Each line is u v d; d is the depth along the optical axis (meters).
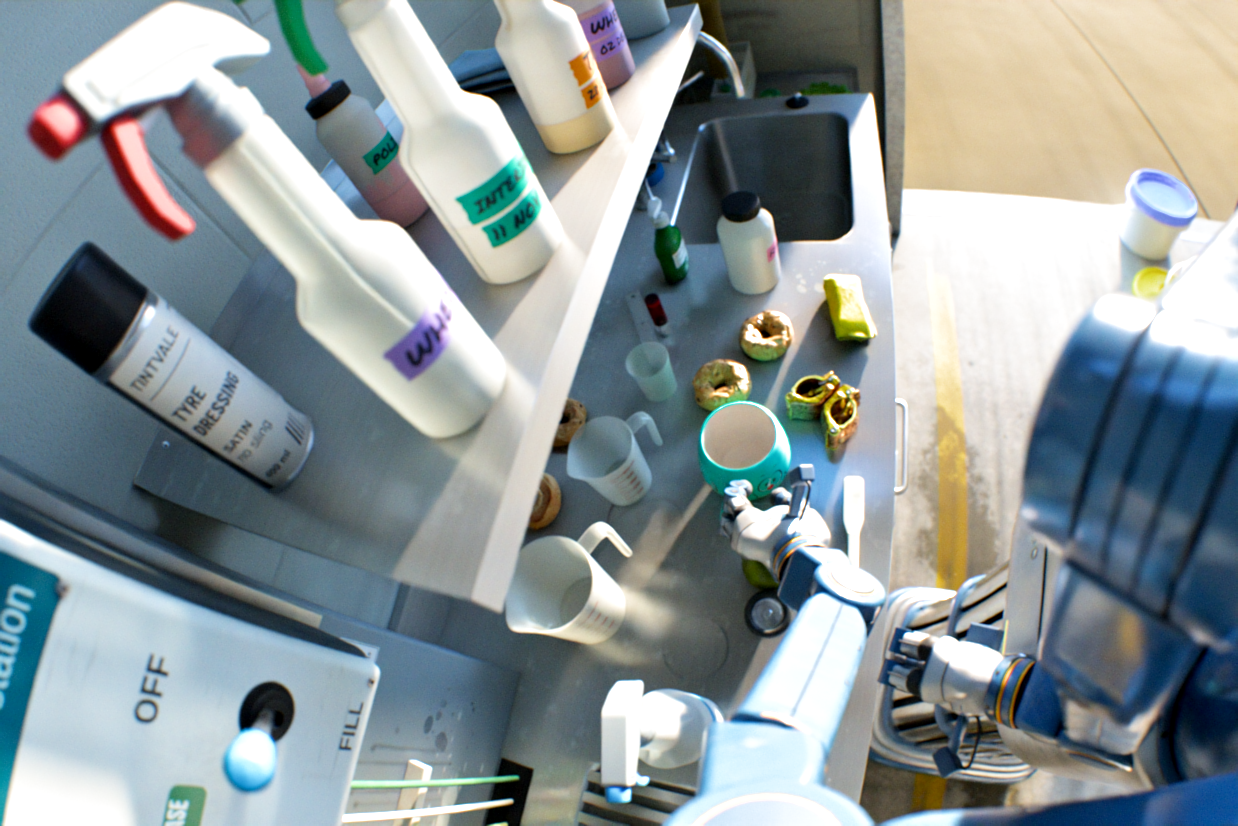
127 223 0.357
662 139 1.204
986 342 1.734
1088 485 0.130
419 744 0.544
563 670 0.737
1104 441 0.124
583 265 0.358
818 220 1.342
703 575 0.747
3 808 0.110
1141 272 1.617
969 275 1.882
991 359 1.699
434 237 0.437
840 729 0.599
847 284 0.855
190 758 0.209
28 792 0.123
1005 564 0.719
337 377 0.386
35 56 0.229
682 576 0.755
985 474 1.533
